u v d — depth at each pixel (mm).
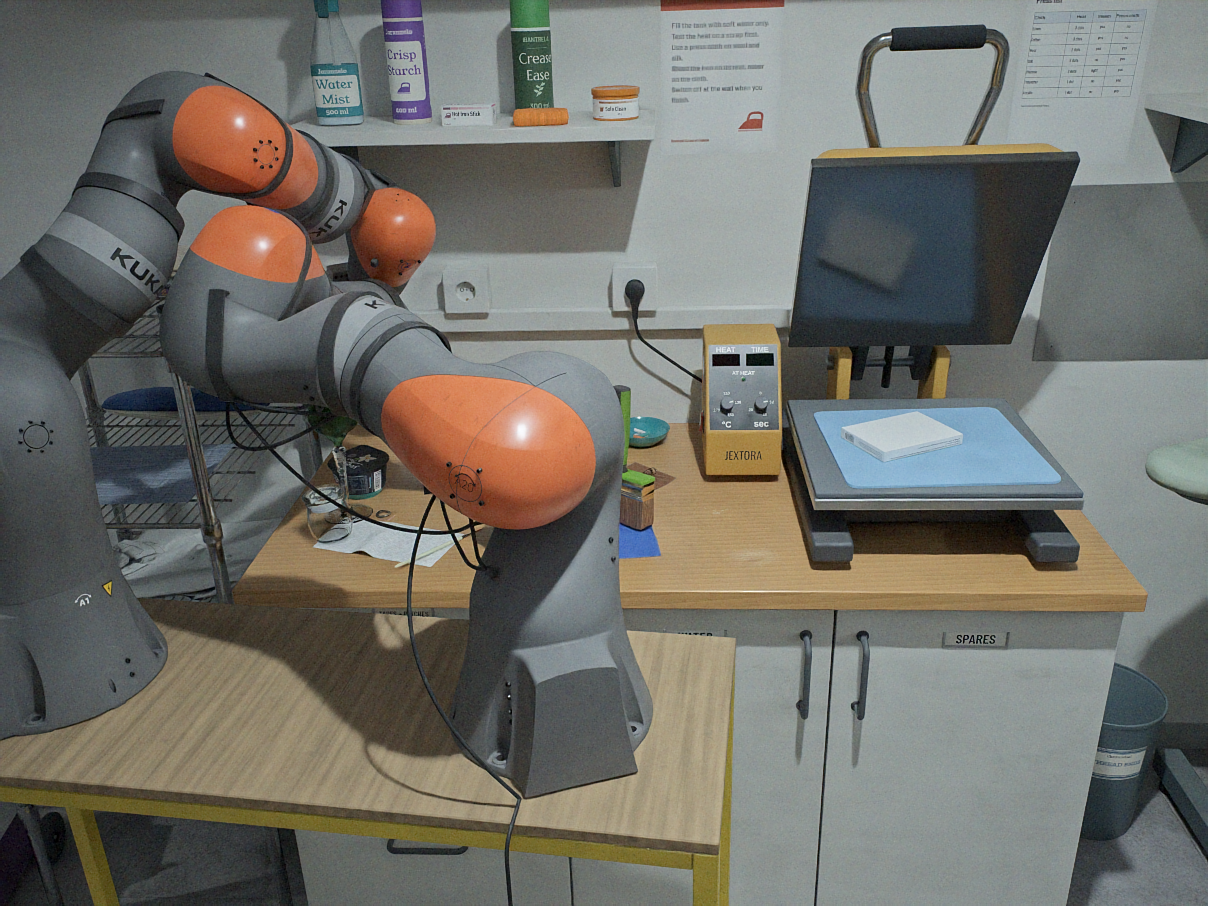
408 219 1597
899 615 1547
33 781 1175
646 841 1066
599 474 1069
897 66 1814
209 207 1977
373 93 1877
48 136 1939
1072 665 1567
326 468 1943
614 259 1977
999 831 1703
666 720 1229
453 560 1614
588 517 1130
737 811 1716
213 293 1165
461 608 1583
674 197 1924
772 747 1659
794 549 1615
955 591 1493
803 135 1868
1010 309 1737
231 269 1169
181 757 1196
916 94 1831
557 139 1665
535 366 1048
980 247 1635
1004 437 1662
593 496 1117
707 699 1262
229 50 1860
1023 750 1635
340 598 1549
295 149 1313
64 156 1953
